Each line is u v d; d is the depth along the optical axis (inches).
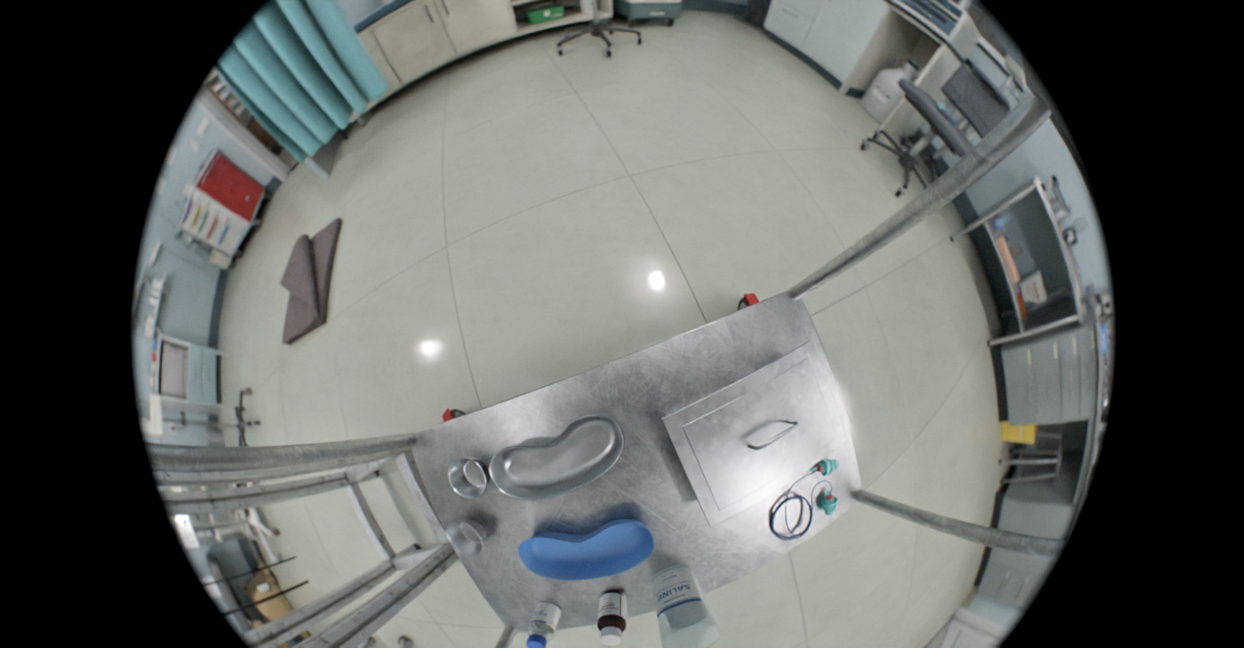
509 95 35.21
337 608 6.13
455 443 15.35
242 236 27.85
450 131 33.60
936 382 24.77
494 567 13.50
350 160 34.70
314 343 26.25
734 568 13.52
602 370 16.35
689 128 32.44
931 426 23.45
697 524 14.36
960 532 4.30
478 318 26.79
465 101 35.67
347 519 20.98
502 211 29.45
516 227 28.92
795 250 28.41
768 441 12.51
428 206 30.10
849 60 28.58
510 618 12.42
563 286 27.41
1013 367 17.64
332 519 20.60
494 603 12.71
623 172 30.43
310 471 8.99
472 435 15.48
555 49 39.62
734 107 34.11
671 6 35.38
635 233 28.60
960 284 28.36
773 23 37.36
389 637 15.56
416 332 26.53
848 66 30.15
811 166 31.63
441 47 30.63
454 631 18.14
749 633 18.68
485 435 15.50
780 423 13.71
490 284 27.53
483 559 13.61
